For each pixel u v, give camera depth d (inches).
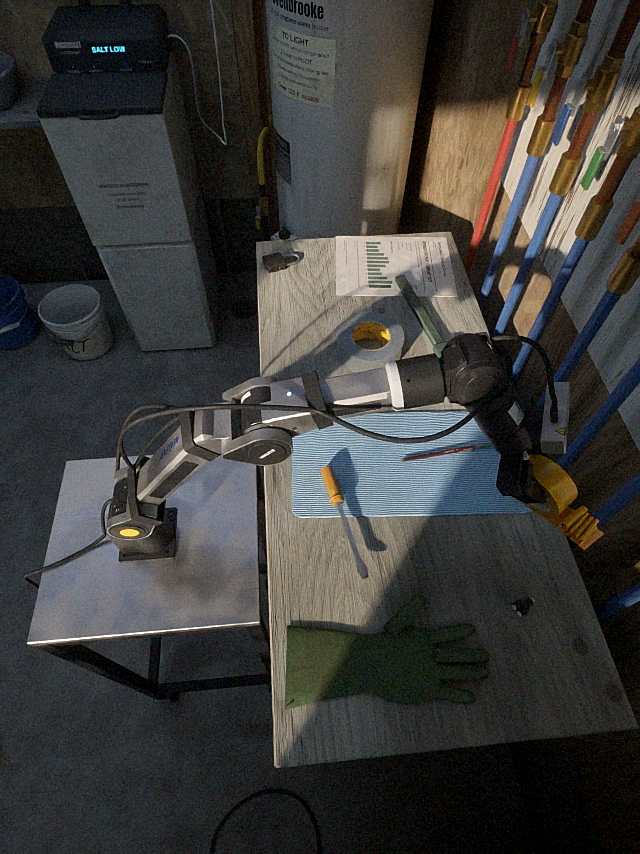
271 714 57.88
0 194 82.76
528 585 31.85
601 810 39.15
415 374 22.18
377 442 37.44
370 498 34.92
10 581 66.06
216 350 88.44
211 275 87.56
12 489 73.38
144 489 27.24
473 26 52.36
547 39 37.61
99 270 96.56
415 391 22.24
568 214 36.48
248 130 77.99
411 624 30.51
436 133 66.24
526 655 29.60
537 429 23.97
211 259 89.08
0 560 67.59
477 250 55.41
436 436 20.46
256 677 52.83
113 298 95.49
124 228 67.90
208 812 52.94
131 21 59.20
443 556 32.85
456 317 44.89
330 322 44.46
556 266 38.53
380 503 34.71
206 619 31.22
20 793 53.75
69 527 34.48
